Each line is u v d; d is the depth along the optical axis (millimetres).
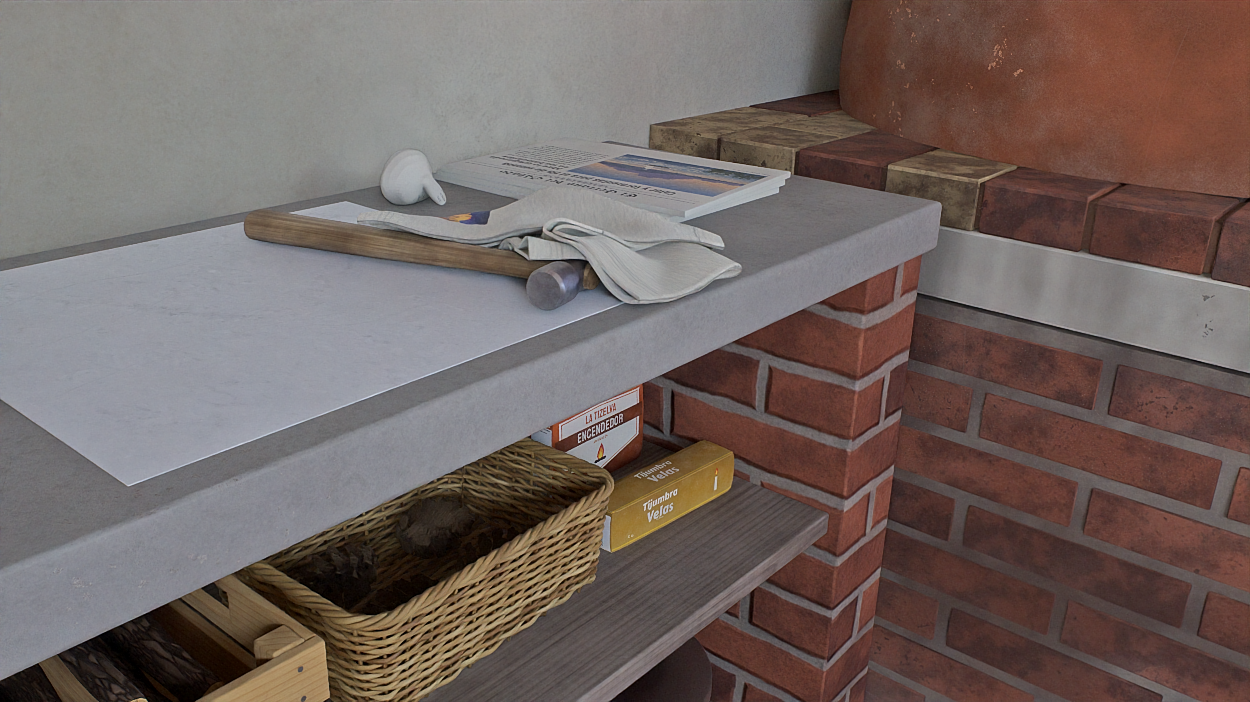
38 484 494
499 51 1156
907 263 1068
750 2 1491
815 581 1153
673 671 1152
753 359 1127
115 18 839
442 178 1090
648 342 731
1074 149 1128
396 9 1040
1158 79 1065
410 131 1091
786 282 858
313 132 1003
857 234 941
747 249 885
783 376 1107
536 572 887
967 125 1231
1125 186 1104
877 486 1158
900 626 1337
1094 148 1114
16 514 469
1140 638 1137
